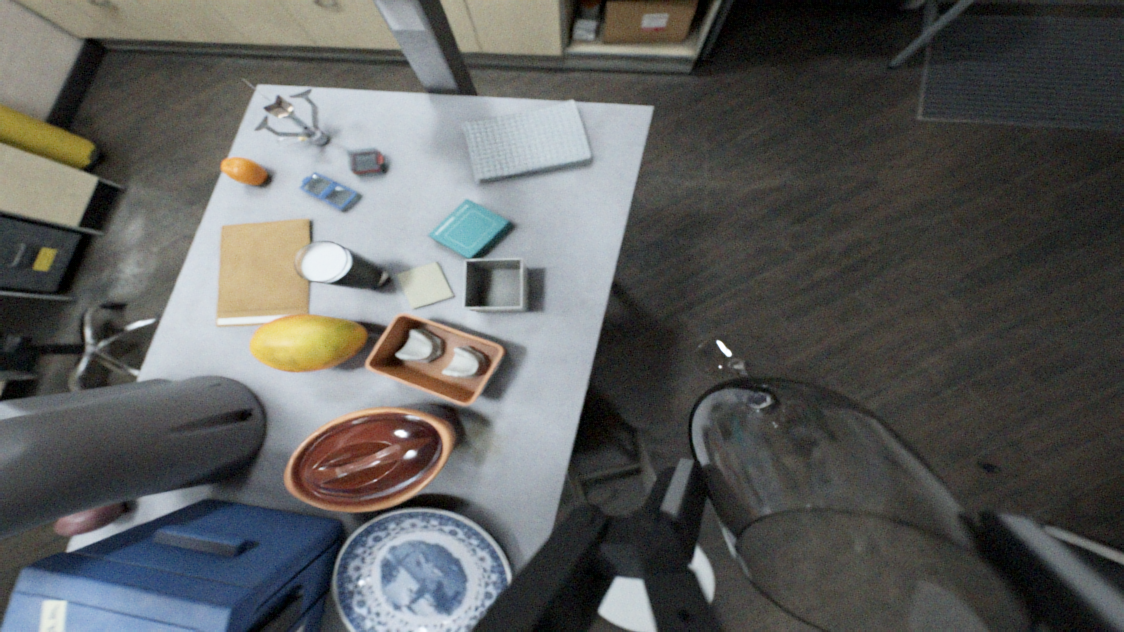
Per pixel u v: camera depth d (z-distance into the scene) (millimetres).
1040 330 1156
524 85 1515
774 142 1355
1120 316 1138
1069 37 1294
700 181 1362
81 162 1653
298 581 388
